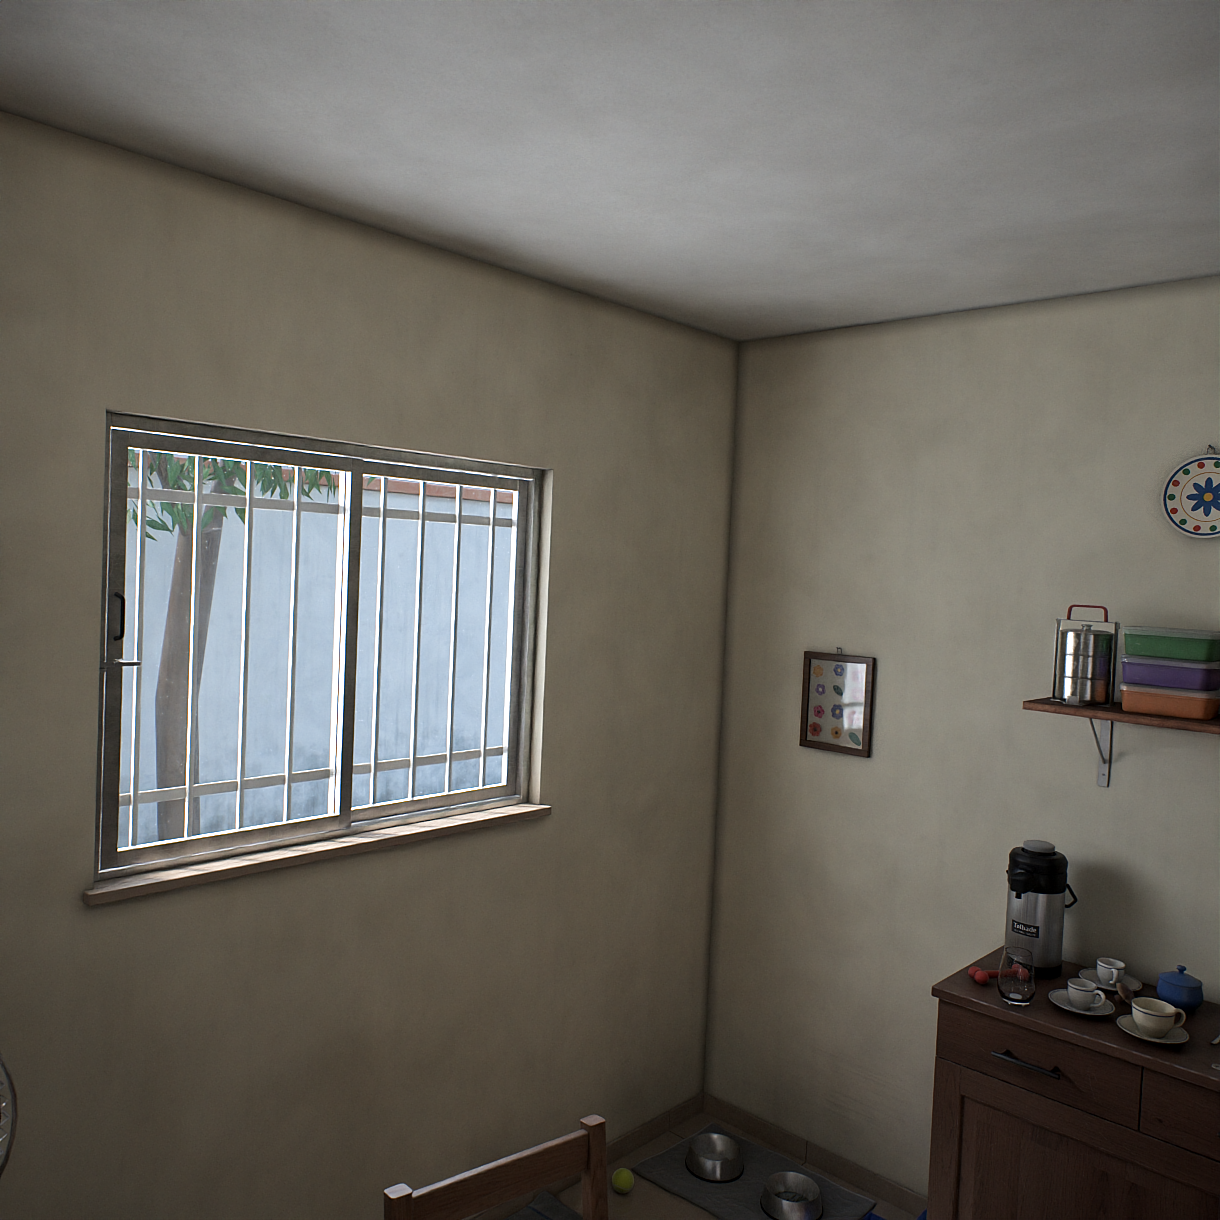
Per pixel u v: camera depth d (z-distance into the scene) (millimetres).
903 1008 3083
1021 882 2582
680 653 3360
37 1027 2007
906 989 3076
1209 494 2535
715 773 3533
